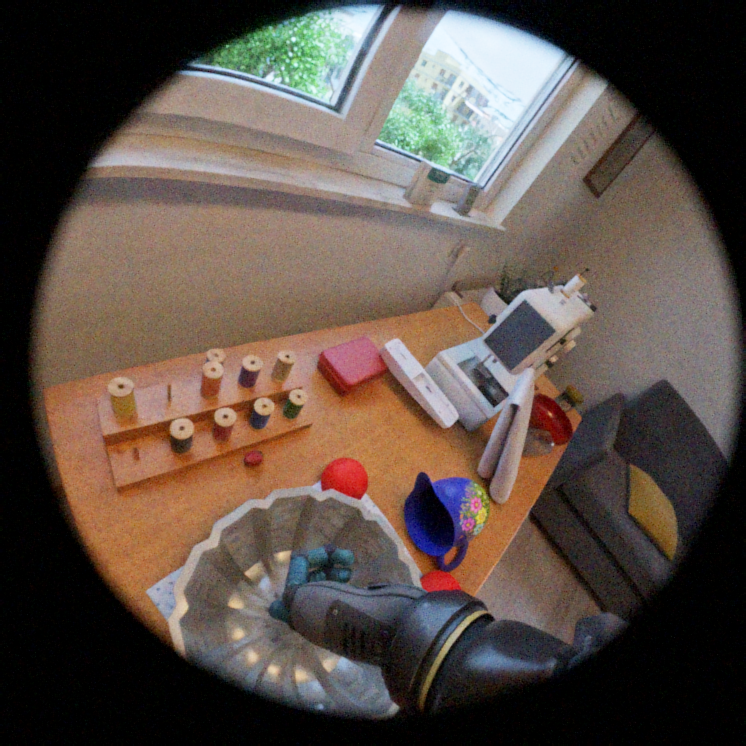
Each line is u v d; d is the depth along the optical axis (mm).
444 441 631
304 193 528
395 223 791
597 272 1923
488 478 591
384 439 561
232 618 295
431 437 621
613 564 1306
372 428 564
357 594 164
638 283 1777
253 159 490
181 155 393
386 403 620
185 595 235
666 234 1607
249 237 565
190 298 587
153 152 365
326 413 537
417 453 577
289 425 471
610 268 1865
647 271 1728
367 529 373
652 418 1611
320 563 224
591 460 1297
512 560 1394
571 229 1769
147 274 489
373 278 933
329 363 557
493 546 523
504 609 1211
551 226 1516
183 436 339
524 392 498
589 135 987
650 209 1630
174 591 231
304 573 200
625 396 1965
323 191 548
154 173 355
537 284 1895
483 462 581
